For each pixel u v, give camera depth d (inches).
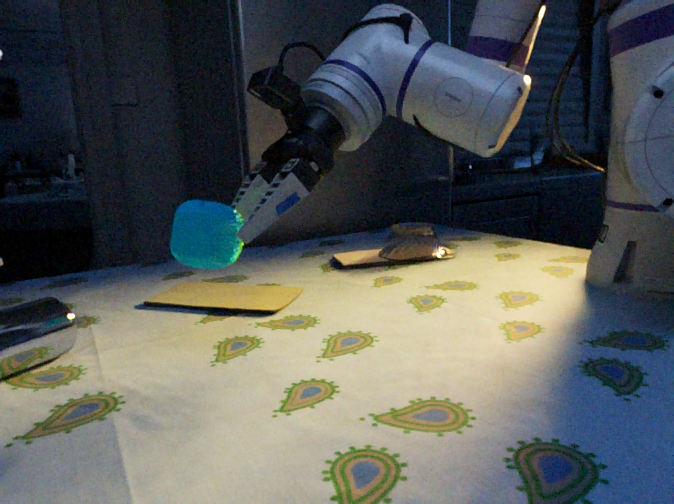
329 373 18.81
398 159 53.23
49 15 303.27
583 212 70.11
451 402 16.29
